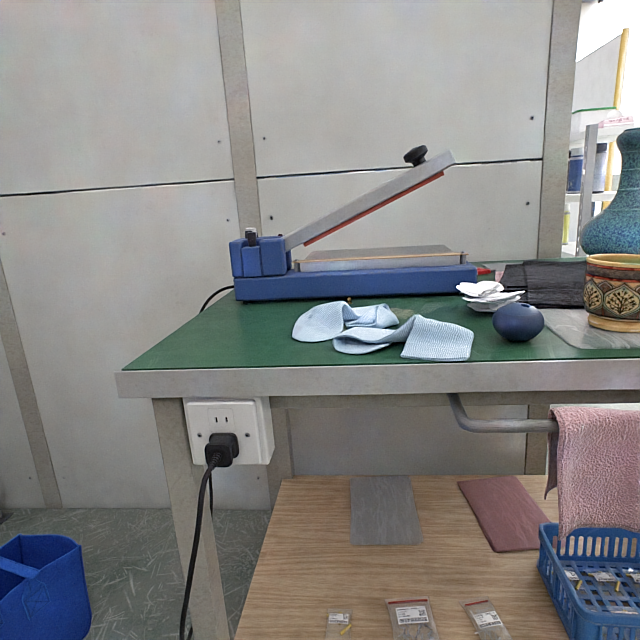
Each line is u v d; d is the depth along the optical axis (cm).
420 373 50.2
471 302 70.3
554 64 103.5
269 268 80.9
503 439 129.8
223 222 120.2
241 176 116.3
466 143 109.9
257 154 114.8
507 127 108.1
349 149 112.6
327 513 114.2
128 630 105.9
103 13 109.3
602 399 53.6
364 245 118.6
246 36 107.8
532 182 110.9
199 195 118.9
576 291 69.6
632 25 500.2
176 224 121.5
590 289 56.3
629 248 87.8
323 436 134.6
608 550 92.8
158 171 118.1
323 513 114.3
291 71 109.0
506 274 87.1
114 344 132.7
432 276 78.9
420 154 75.6
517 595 88.3
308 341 59.6
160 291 127.0
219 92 111.7
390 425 131.8
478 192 112.6
